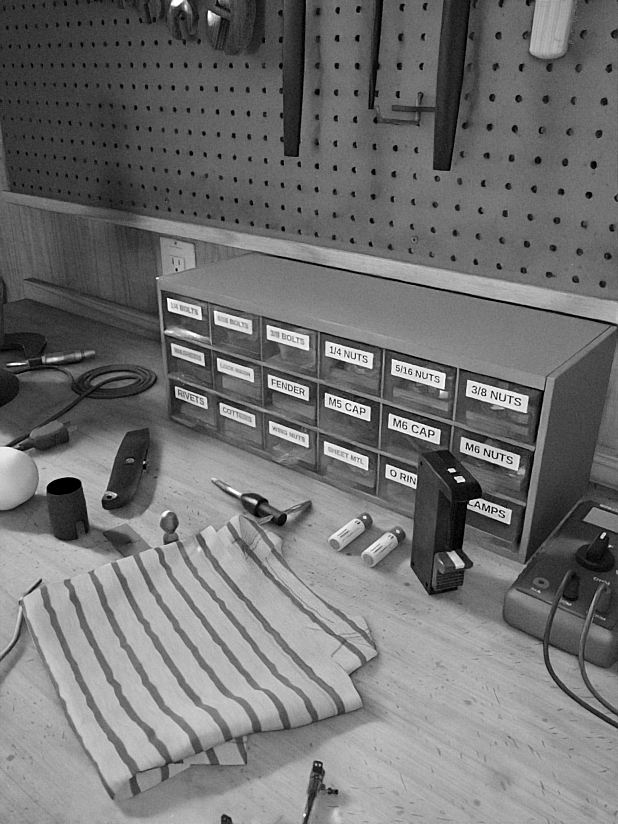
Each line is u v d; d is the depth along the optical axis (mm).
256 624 536
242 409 839
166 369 830
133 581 569
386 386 648
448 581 562
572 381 574
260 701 456
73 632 529
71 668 496
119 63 948
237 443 796
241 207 898
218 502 700
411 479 657
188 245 1010
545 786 424
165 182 968
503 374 563
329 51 748
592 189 634
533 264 691
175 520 619
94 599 549
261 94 820
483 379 634
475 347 596
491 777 430
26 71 1072
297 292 737
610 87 597
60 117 1059
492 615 557
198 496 709
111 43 941
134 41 915
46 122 1084
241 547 615
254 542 623
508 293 711
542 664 511
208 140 894
